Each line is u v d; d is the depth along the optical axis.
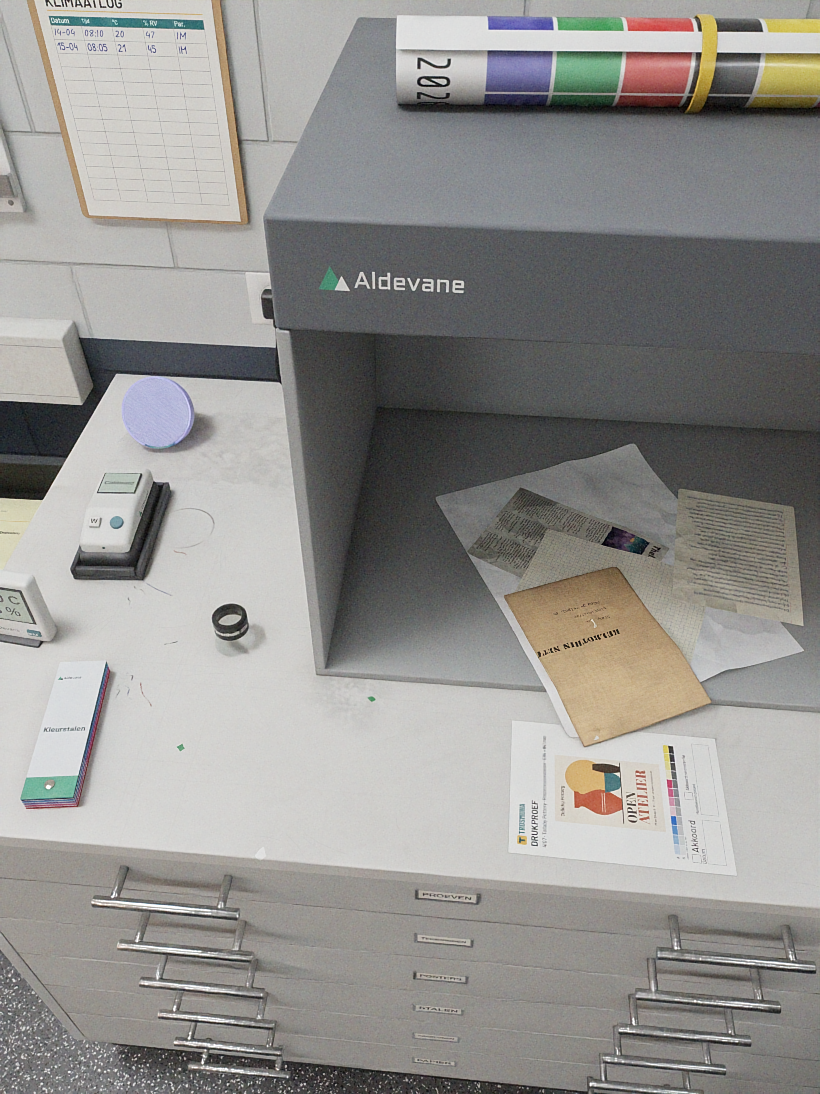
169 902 0.887
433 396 1.284
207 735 0.915
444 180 0.646
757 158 0.678
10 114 1.125
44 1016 1.554
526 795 0.866
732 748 0.906
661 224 0.595
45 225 1.227
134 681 0.964
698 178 0.650
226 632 0.964
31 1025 1.544
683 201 0.621
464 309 0.641
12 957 1.145
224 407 1.326
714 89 0.723
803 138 0.707
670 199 0.624
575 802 0.861
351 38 0.899
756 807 0.859
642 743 0.909
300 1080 1.485
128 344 1.353
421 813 0.853
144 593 1.056
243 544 1.117
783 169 0.663
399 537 1.109
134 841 0.832
